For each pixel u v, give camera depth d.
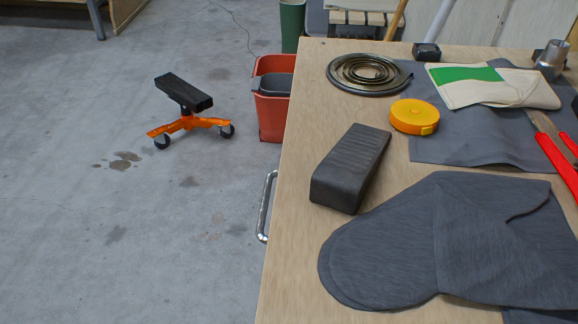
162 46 2.471
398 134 0.418
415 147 0.401
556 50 0.477
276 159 1.695
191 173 1.621
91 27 2.660
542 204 0.344
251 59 2.365
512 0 0.789
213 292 1.226
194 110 1.589
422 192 0.352
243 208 1.485
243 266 1.297
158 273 1.272
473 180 0.355
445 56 0.553
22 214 1.445
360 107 0.455
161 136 1.683
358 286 0.279
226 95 2.065
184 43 2.508
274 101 1.602
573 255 0.304
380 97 0.472
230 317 1.167
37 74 2.188
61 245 1.347
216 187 1.564
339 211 0.337
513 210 0.333
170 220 1.436
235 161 1.681
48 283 1.240
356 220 0.326
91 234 1.383
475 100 0.439
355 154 0.358
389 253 0.300
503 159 0.374
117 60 2.325
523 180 0.359
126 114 1.922
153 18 2.792
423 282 0.282
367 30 2.613
